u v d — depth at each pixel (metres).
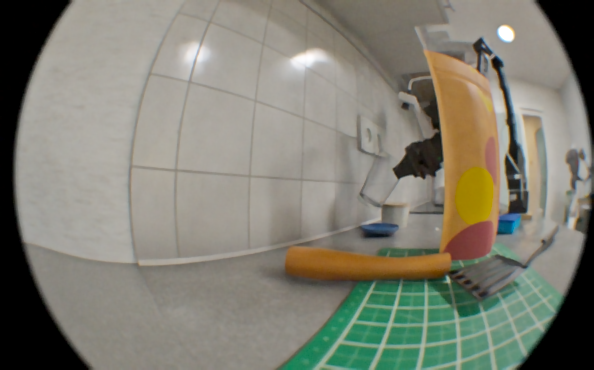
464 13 1.055
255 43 0.280
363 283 0.180
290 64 0.339
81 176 0.110
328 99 0.421
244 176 0.274
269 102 0.305
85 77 0.092
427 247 0.284
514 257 0.125
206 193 0.232
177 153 0.205
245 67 0.270
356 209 0.501
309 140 0.373
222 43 0.237
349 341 0.092
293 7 0.343
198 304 0.123
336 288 0.177
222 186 0.249
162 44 0.171
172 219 0.198
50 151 0.056
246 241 0.272
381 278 0.172
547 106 0.921
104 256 0.125
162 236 0.186
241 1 0.249
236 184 0.264
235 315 0.120
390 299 0.141
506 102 0.377
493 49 0.345
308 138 0.371
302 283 0.189
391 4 0.381
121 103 0.151
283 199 0.325
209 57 0.226
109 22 0.087
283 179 0.326
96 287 0.068
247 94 0.275
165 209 0.192
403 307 0.123
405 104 0.390
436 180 1.332
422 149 0.341
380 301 0.140
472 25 1.173
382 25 0.489
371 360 0.069
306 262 0.186
